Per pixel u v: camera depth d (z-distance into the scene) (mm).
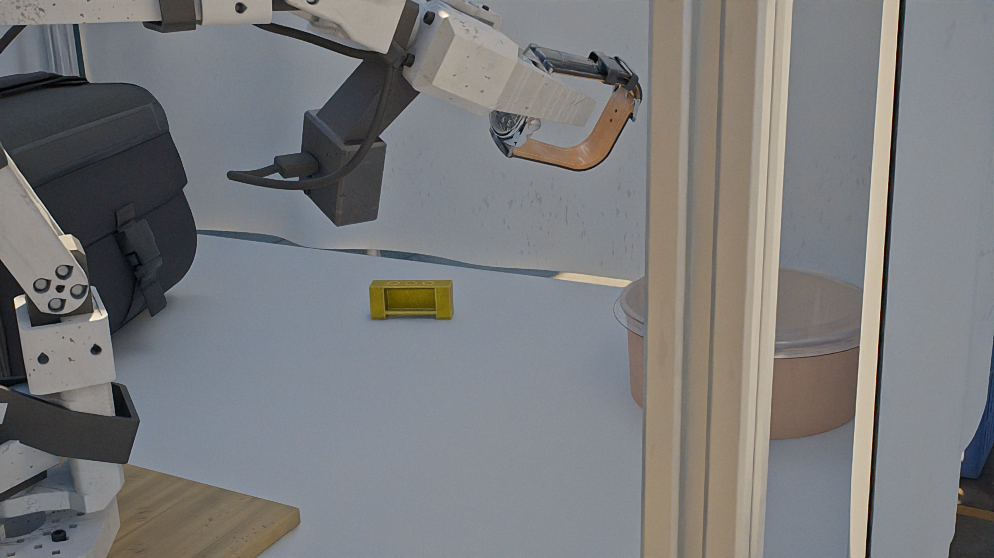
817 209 782
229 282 907
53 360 442
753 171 182
